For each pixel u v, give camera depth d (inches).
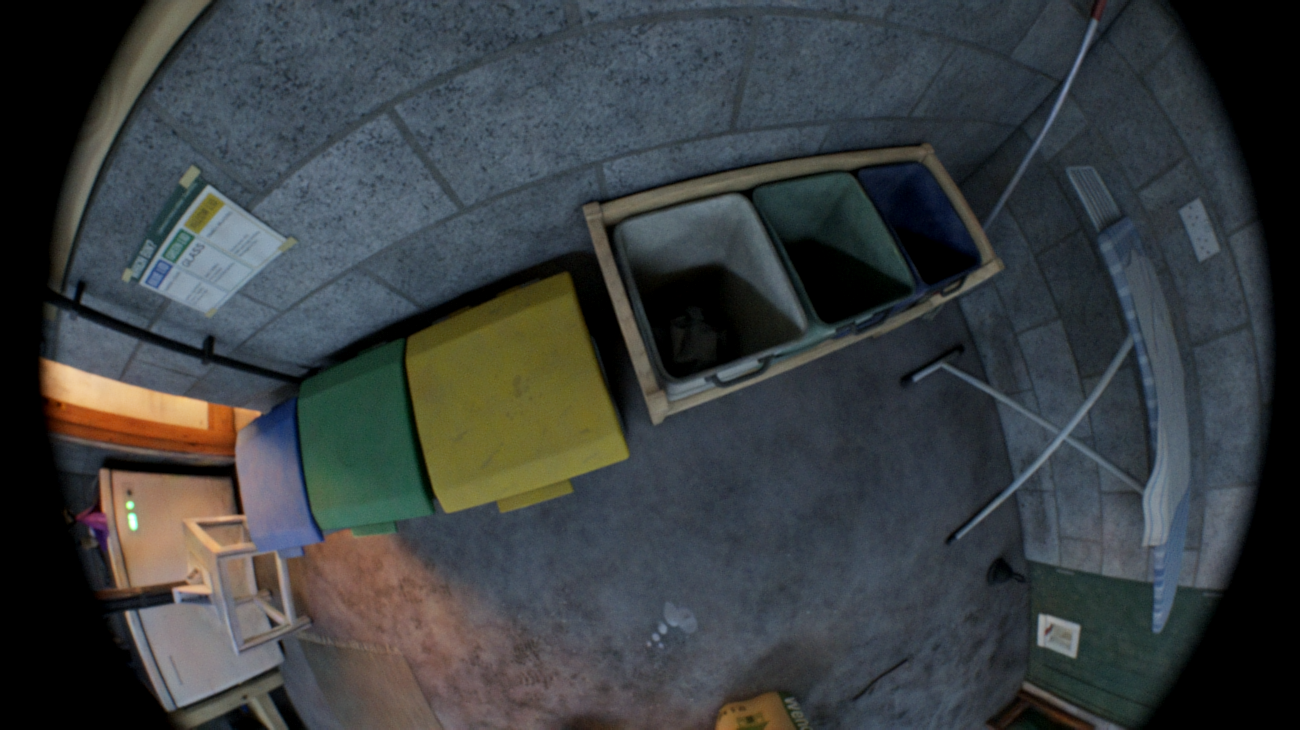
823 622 35.68
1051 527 30.28
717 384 21.86
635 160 20.65
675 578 37.67
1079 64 9.72
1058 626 29.83
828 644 34.73
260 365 20.61
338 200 13.20
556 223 24.00
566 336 23.07
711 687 33.50
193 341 12.46
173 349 9.72
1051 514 30.60
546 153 17.52
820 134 22.66
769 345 28.23
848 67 16.26
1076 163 18.81
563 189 20.95
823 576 37.40
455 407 21.82
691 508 39.84
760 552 38.44
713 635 35.65
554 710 31.96
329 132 9.70
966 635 32.96
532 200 20.78
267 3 3.25
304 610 32.16
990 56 14.42
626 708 32.49
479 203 19.06
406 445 21.06
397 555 36.88
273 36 4.47
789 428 42.16
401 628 33.84
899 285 24.22
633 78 14.61
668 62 14.18
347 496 19.84
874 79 17.45
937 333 45.42
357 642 31.98
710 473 40.87
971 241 24.04
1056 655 22.20
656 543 38.77
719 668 34.32
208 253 9.19
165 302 8.37
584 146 18.08
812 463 41.09
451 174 15.94
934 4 10.81
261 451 20.06
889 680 32.18
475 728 29.85
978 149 28.88
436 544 37.72
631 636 35.59
